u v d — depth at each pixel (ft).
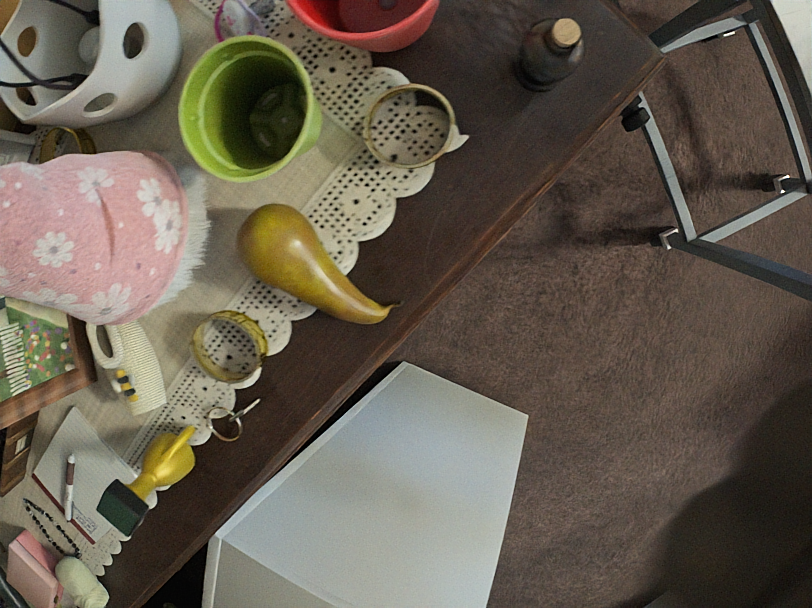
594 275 3.755
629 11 3.208
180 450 1.371
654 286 3.730
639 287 3.744
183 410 1.435
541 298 3.839
